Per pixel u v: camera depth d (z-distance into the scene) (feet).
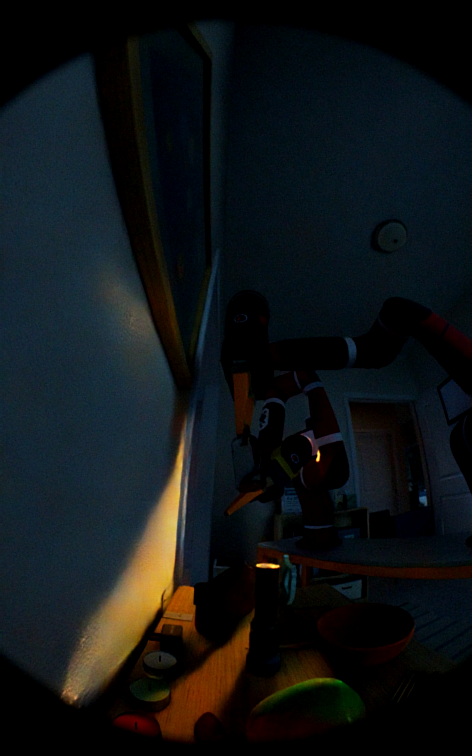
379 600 3.806
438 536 1.743
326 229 4.674
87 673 0.228
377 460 11.404
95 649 0.309
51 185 0.246
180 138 0.695
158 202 0.680
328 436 2.604
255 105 2.341
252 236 5.055
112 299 0.591
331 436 2.594
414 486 16.488
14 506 0.243
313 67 1.533
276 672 0.418
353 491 6.203
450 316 6.184
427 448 6.738
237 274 6.143
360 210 4.060
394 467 11.189
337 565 1.869
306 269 5.829
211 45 0.615
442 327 1.259
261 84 1.957
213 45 0.645
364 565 1.642
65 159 0.247
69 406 0.434
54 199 0.269
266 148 3.125
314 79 1.744
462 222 3.426
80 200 0.341
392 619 0.514
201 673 0.408
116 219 0.511
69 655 0.215
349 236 4.735
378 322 1.707
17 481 0.262
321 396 2.799
